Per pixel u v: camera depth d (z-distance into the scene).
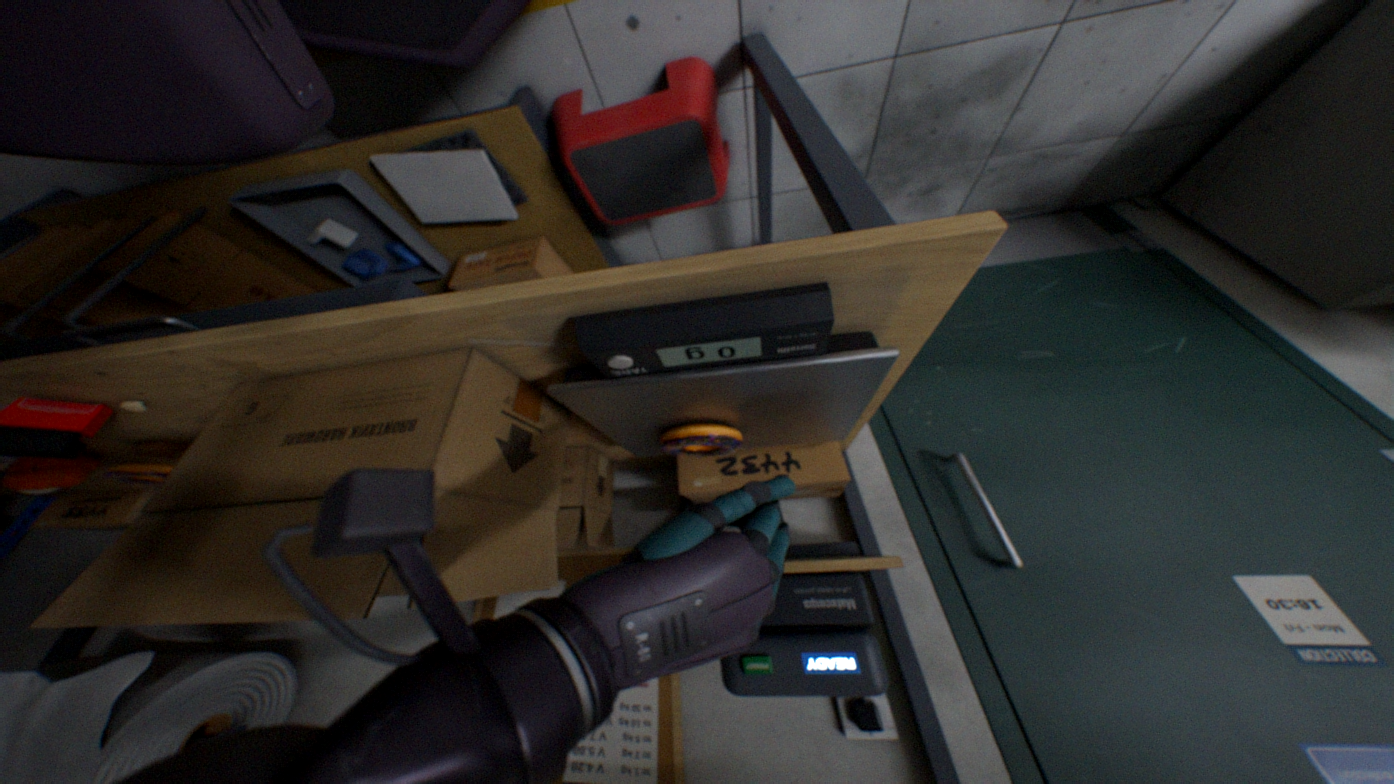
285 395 0.387
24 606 0.999
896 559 0.497
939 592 0.686
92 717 0.514
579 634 0.144
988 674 0.614
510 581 0.339
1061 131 0.955
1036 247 1.112
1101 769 0.539
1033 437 0.811
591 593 0.165
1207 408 0.786
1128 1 0.729
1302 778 0.506
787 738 0.613
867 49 0.781
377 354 0.379
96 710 0.516
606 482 0.764
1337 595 0.599
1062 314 0.971
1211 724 0.546
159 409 0.476
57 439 0.417
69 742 0.506
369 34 0.556
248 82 0.189
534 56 0.767
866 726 0.578
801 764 0.593
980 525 0.735
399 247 0.980
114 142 0.206
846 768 0.583
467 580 0.296
